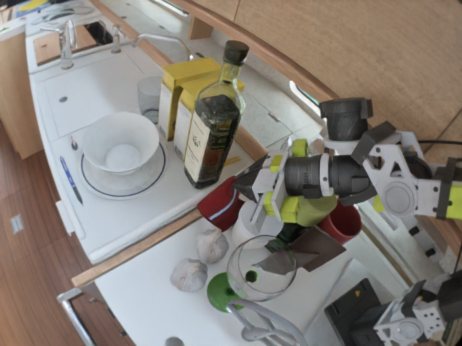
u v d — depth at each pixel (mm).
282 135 658
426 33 262
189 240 436
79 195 422
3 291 842
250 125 651
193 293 380
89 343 311
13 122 1133
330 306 381
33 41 730
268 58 549
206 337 337
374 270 473
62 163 450
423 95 315
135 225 427
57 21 865
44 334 809
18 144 1260
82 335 315
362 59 380
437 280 248
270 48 532
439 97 292
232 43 302
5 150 1349
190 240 437
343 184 309
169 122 511
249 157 583
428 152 344
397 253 515
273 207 325
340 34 389
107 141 487
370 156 279
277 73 791
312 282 433
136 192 454
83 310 970
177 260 409
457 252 332
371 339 303
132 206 448
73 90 598
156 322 335
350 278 434
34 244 1079
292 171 345
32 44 714
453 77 256
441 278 242
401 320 251
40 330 813
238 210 480
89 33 854
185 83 424
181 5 688
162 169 497
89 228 399
